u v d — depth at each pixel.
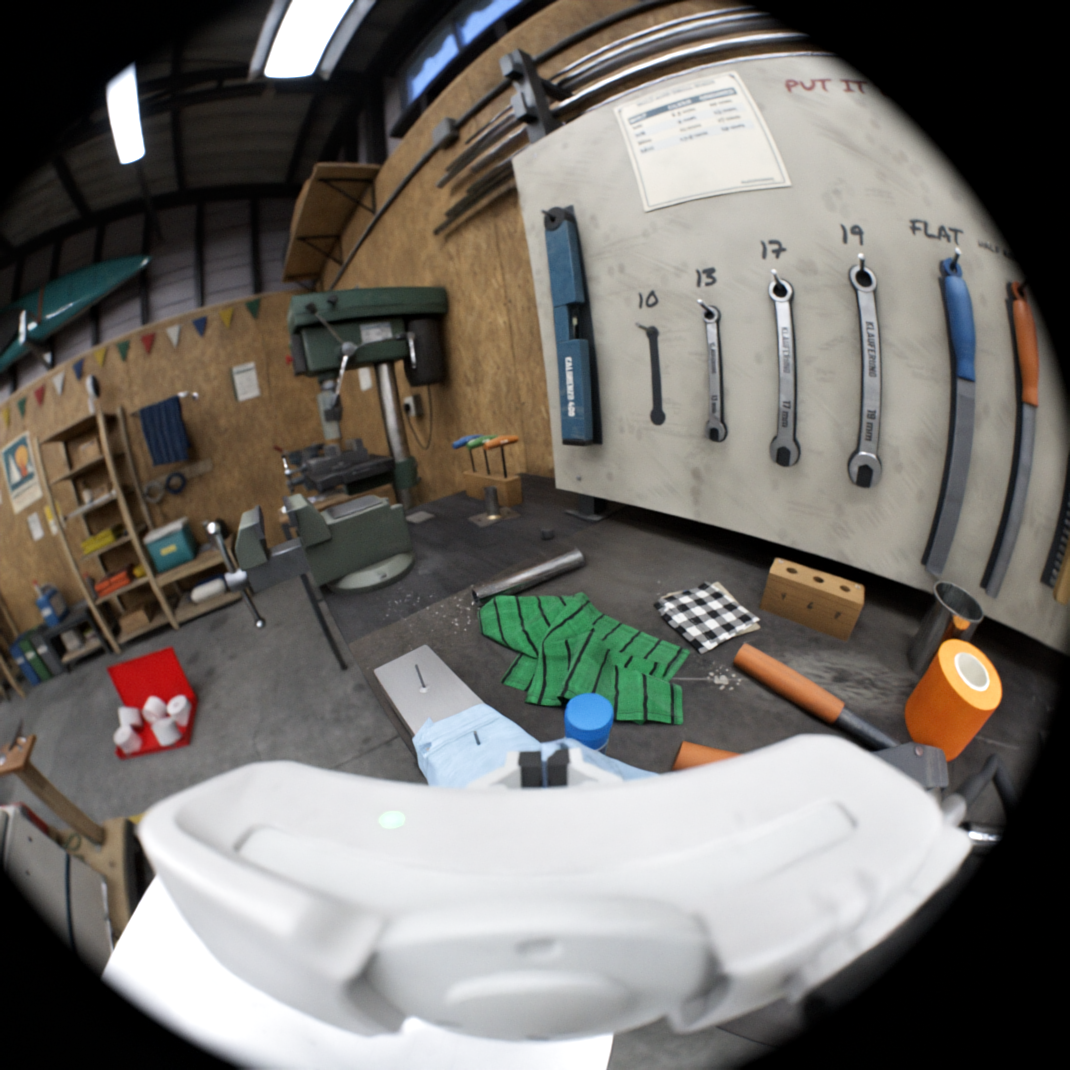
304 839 0.055
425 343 1.047
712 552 0.457
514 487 0.745
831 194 0.115
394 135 0.843
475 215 0.759
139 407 1.698
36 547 1.198
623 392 0.474
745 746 0.188
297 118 0.941
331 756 1.071
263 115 0.777
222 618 2.048
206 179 1.155
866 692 0.173
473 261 0.853
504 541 0.593
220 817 0.050
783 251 0.207
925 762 0.072
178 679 1.247
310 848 0.053
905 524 0.200
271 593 2.340
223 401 2.153
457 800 0.079
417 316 1.017
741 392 0.333
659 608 0.363
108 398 1.483
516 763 0.117
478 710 0.227
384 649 0.367
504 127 0.470
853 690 0.183
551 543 0.562
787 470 0.318
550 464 0.939
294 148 1.259
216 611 2.146
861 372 0.200
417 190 0.886
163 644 1.745
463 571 0.514
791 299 0.231
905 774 0.079
